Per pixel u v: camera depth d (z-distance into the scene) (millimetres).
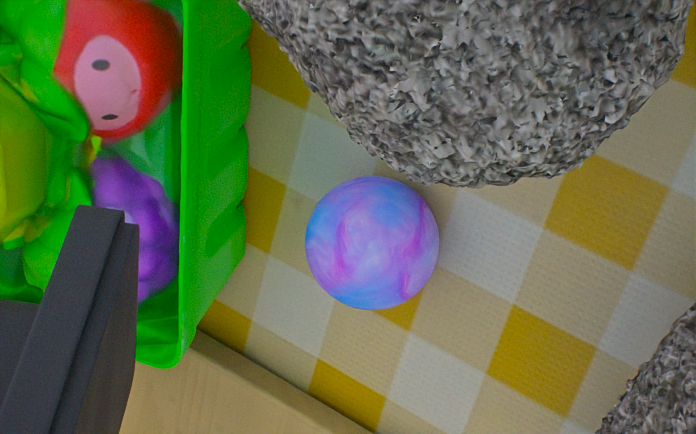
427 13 210
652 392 242
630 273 301
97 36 296
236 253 353
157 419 389
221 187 330
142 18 299
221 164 328
